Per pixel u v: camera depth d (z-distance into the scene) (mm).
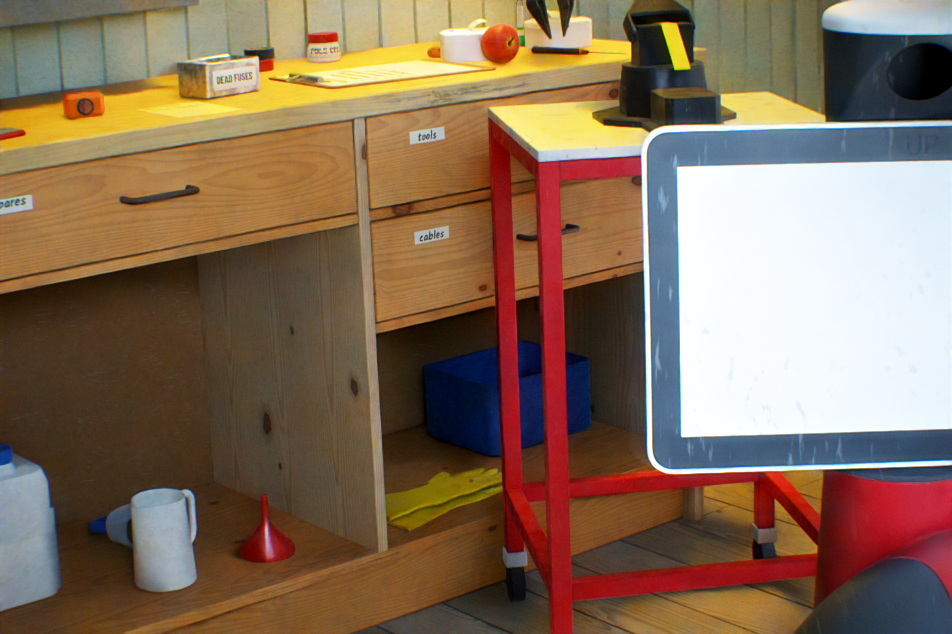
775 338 871
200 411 3414
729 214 857
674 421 882
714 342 872
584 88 3199
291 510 3266
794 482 3748
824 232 857
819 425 880
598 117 2819
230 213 2789
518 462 3154
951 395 873
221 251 3287
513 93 3081
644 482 3196
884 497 878
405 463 3522
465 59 3273
